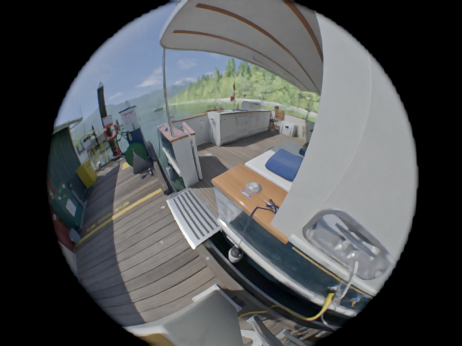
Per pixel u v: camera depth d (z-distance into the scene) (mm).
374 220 90
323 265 237
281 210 347
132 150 1670
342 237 239
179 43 491
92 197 1262
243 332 274
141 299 376
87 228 672
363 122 80
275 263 559
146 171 2086
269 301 568
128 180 1834
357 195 131
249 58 1151
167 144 1538
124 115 1464
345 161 142
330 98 113
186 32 316
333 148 155
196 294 629
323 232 280
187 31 304
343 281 156
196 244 1062
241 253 901
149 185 1750
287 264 454
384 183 67
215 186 686
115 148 2564
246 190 581
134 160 1866
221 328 137
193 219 1308
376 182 85
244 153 2642
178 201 1515
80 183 1144
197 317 146
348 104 90
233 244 1117
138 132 1956
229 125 2706
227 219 815
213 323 153
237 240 832
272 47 652
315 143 183
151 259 825
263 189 587
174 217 1313
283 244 410
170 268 803
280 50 679
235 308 485
